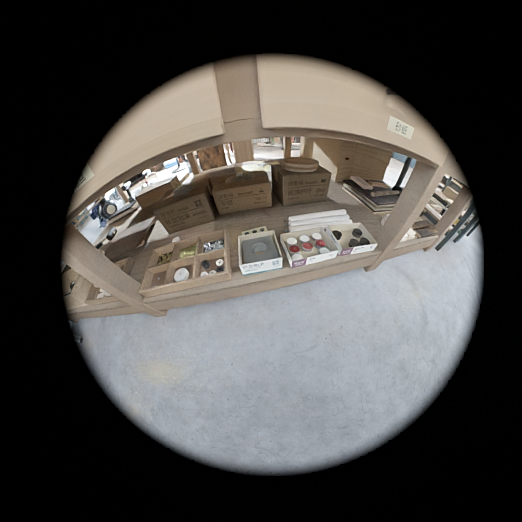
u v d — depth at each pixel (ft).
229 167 3.840
